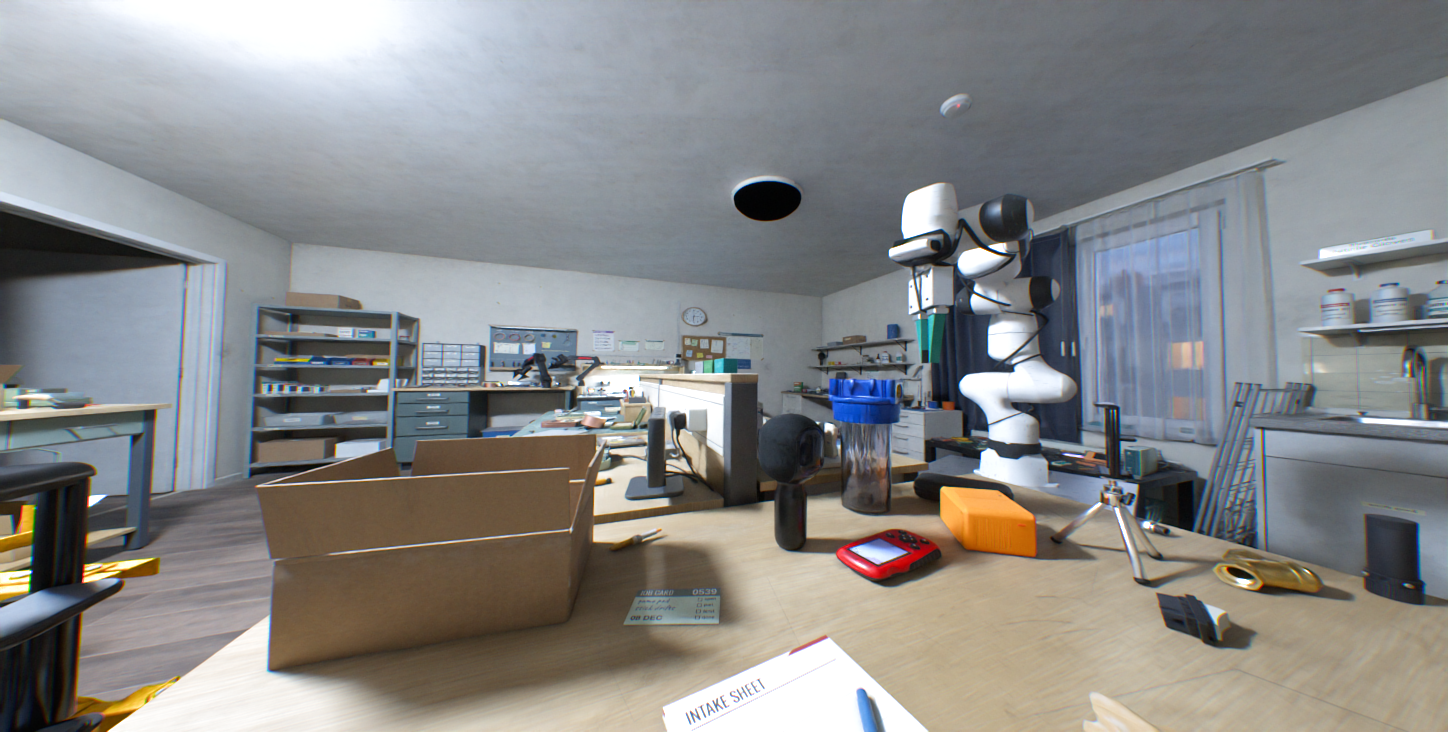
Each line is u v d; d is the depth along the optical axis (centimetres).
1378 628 33.8
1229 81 134.7
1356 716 25.0
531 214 250.5
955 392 302.1
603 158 185.2
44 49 124.5
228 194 225.2
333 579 29.4
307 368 308.5
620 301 405.2
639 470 85.4
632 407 165.6
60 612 11.2
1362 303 145.4
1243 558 42.4
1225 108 148.2
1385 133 141.9
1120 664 29.4
